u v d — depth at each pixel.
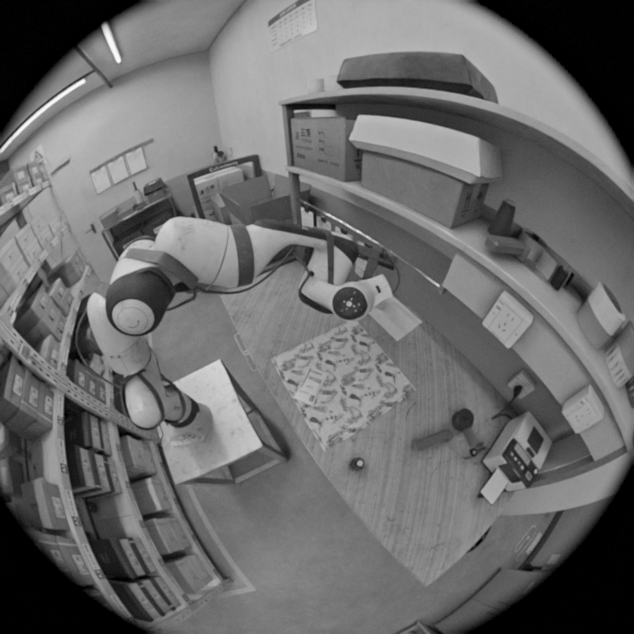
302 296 0.523
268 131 1.212
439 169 0.347
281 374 0.781
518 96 0.159
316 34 0.414
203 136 1.957
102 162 1.387
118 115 1.116
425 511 0.429
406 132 0.350
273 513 0.994
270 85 0.882
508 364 0.580
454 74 0.161
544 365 0.282
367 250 0.593
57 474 0.283
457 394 0.670
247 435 0.702
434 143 0.314
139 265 0.268
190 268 0.313
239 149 1.788
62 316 0.768
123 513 0.514
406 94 0.270
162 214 2.314
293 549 0.822
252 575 0.667
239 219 1.155
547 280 0.296
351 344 0.847
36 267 0.535
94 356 1.051
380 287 0.562
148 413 0.400
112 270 2.352
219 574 0.639
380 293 0.562
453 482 0.471
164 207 2.297
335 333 0.885
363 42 0.347
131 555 0.306
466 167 0.289
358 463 0.487
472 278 0.402
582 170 0.117
